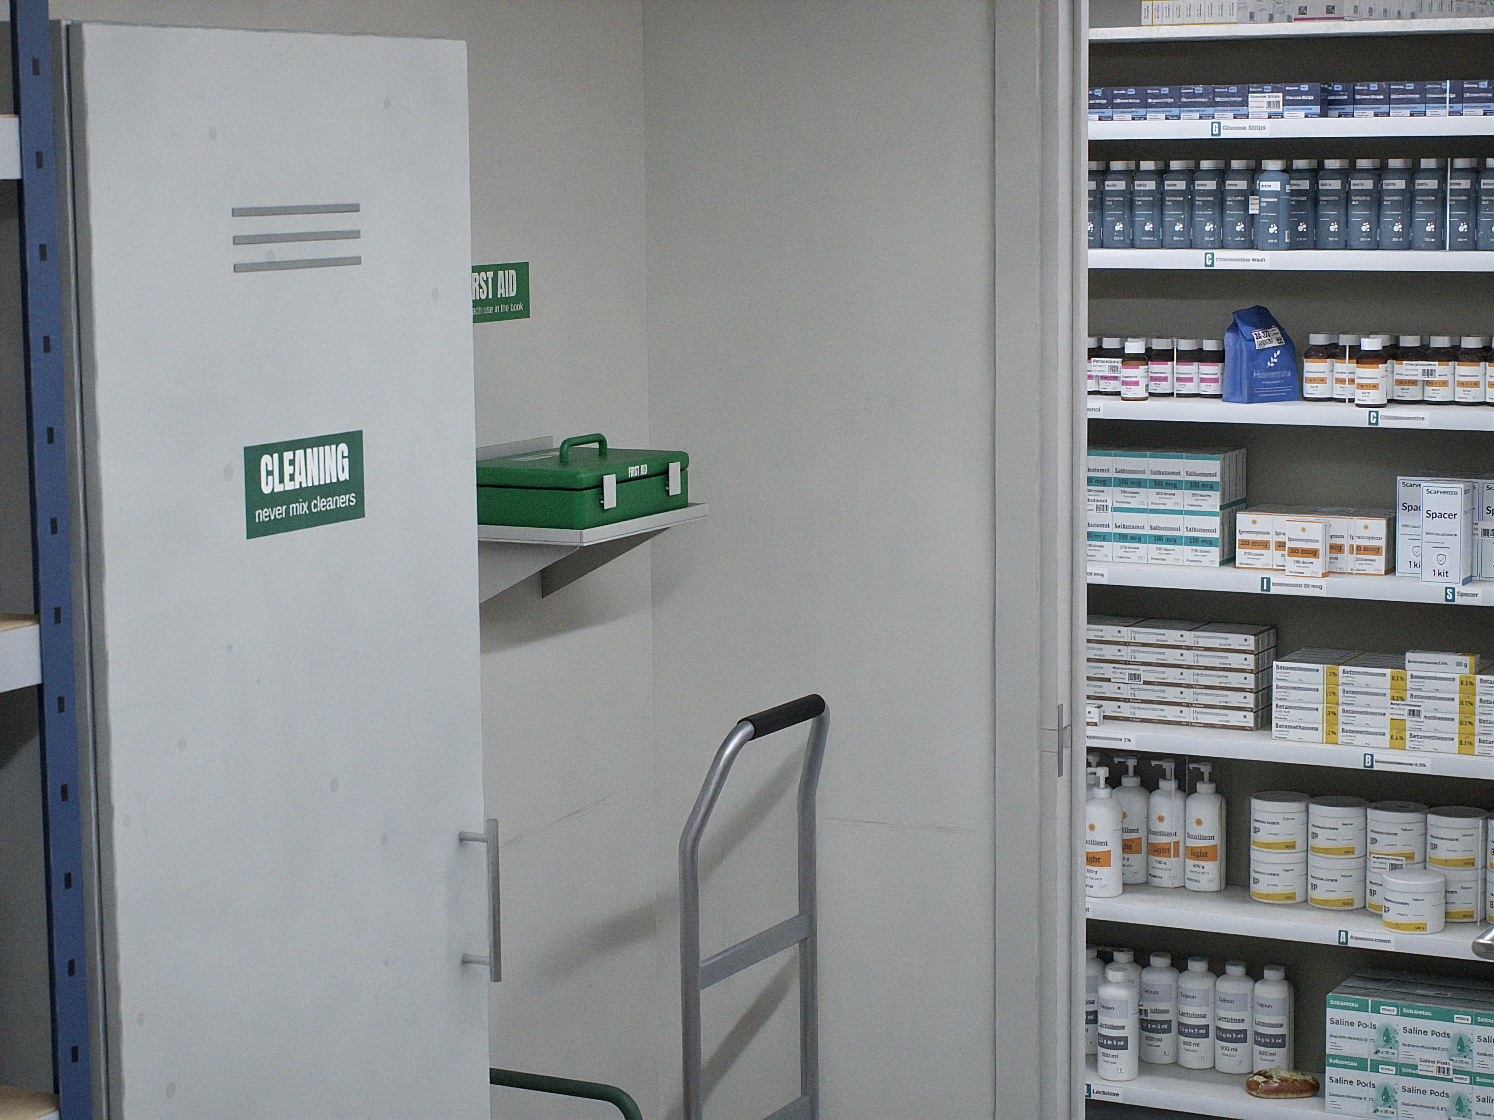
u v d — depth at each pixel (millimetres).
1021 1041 4421
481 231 4174
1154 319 5742
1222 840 5747
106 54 2707
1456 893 5497
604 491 4038
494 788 4273
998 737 4381
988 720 4402
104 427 2730
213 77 2838
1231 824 5792
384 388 3102
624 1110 4037
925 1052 4510
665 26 4503
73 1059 2742
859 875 4525
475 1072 3314
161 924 2835
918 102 4338
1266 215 5437
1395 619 5604
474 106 4144
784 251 4460
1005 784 4385
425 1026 3225
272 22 3749
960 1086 4491
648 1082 4695
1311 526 5422
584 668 4468
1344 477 5615
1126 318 5767
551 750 4400
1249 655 5601
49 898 2758
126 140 2736
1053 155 4255
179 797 2848
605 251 4460
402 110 3104
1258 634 5609
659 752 4652
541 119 4292
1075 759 4401
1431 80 5459
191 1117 2888
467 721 3265
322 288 3002
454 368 3210
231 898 2925
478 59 4147
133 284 2754
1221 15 5686
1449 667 5380
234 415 2891
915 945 4497
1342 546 5474
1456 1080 5422
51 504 2680
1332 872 5595
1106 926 5930
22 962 2831
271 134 2919
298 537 2988
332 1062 3082
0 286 2750
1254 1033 5750
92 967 2795
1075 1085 4462
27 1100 2758
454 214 3195
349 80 3023
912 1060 4521
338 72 3007
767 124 4448
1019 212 4273
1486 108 5315
